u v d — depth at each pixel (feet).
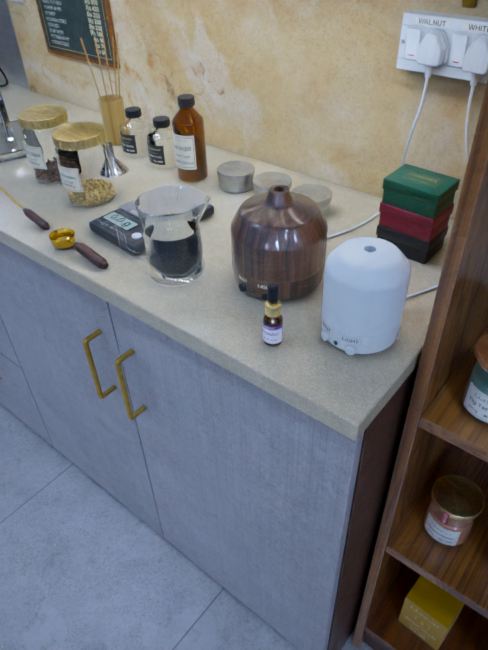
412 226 2.696
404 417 2.660
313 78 3.185
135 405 3.411
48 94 4.948
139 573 4.625
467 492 3.030
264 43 3.270
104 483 4.750
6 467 5.484
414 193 2.591
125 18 3.876
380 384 2.156
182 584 4.544
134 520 4.998
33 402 4.850
